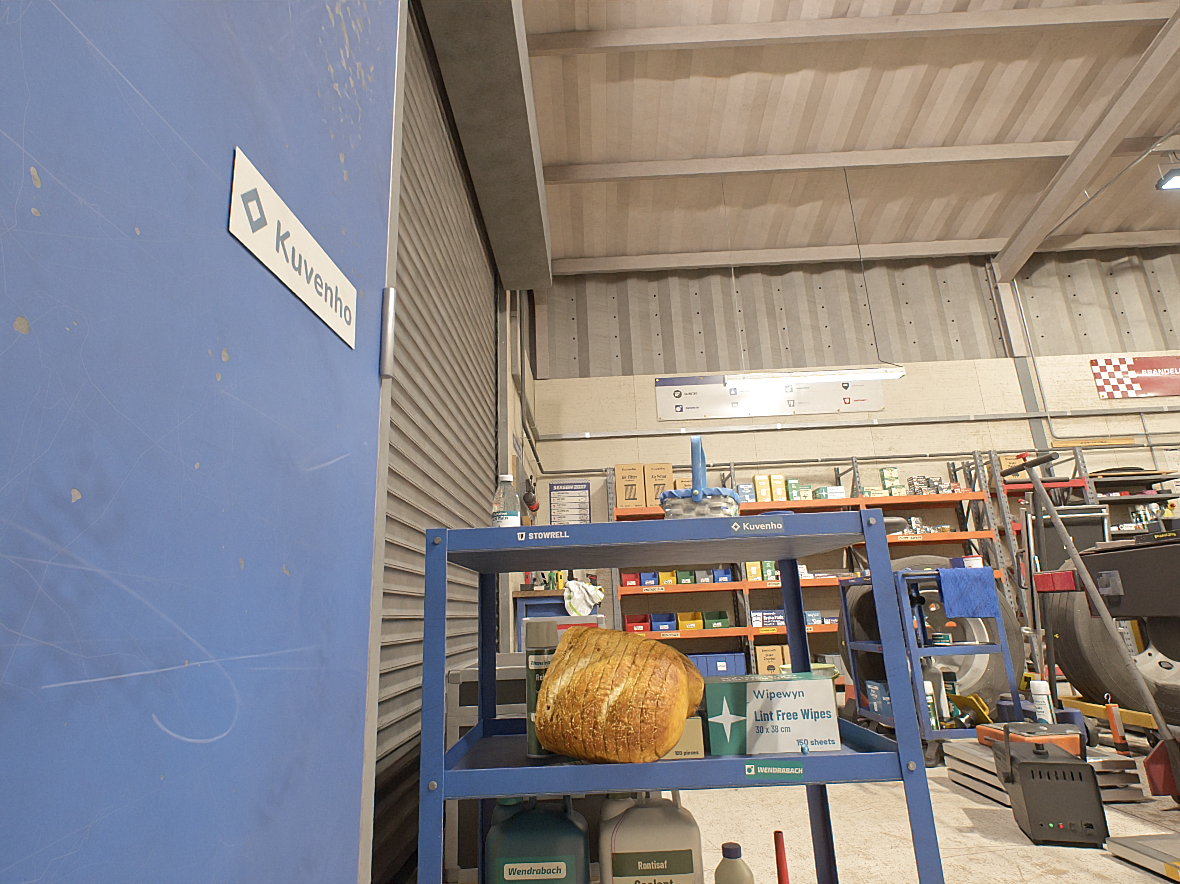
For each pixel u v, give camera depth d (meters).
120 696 0.167
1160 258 7.105
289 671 0.259
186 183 0.205
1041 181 6.324
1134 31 5.087
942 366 6.727
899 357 6.803
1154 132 5.897
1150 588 2.355
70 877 0.149
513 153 3.336
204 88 0.218
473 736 1.290
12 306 0.141
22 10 0.147
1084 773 1.926
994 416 6.515
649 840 1.127
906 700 0.938
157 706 0.181
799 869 1.830
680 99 5.431
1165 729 2.130
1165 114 5.725
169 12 0.201
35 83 0.149
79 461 0.157
